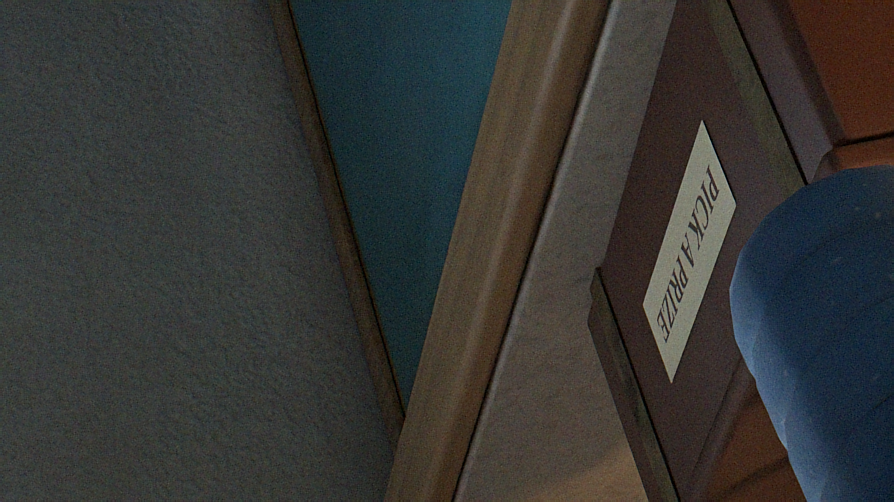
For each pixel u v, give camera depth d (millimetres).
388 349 1338
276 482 1312
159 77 1476
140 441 1305
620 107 649
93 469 1285
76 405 1308
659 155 646
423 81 1154
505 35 653
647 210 667
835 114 520
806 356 109
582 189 683
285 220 1431
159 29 1501
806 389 107
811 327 109
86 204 1398
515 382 783
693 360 647
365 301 1360
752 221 578
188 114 1463
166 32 1501
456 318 755
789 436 109
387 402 1329
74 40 1477
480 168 699
